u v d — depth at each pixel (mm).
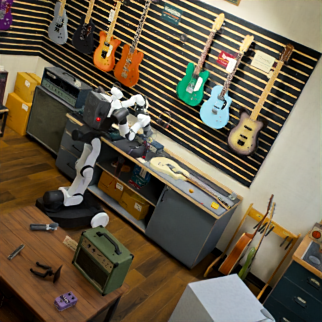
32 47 5256
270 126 3878
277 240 4100
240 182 4192
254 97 3906
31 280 2311
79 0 4837
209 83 4134
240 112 3887
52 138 5019
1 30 4748
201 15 4030
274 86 3793
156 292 3670
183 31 4174
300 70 3623
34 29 5127
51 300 2240
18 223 2690
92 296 2374
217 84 4088
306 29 3544
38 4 4973
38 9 5013
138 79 4505
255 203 4149
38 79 5229
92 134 3649
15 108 5235
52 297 2261
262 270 4262
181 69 4277
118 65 4567
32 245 2559
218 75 4077
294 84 3677
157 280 3816
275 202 4028
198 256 3978
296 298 3475
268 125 3887
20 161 4748
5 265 2337
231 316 2524
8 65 5123
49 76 4999
